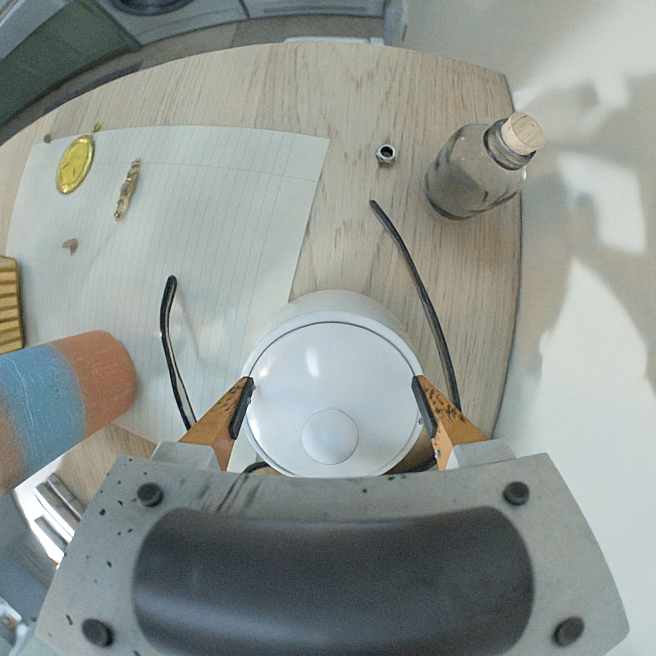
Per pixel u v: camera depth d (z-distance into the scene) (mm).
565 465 115
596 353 107
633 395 79
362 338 128
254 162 179
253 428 135
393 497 55
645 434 67
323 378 124
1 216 190
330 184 180
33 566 1756
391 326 141
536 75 124
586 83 81
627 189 78
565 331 134
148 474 57
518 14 108
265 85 171
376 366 126
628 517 60
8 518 1275
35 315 202
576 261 125
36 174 182
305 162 178
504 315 186
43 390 112
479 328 188
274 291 190
